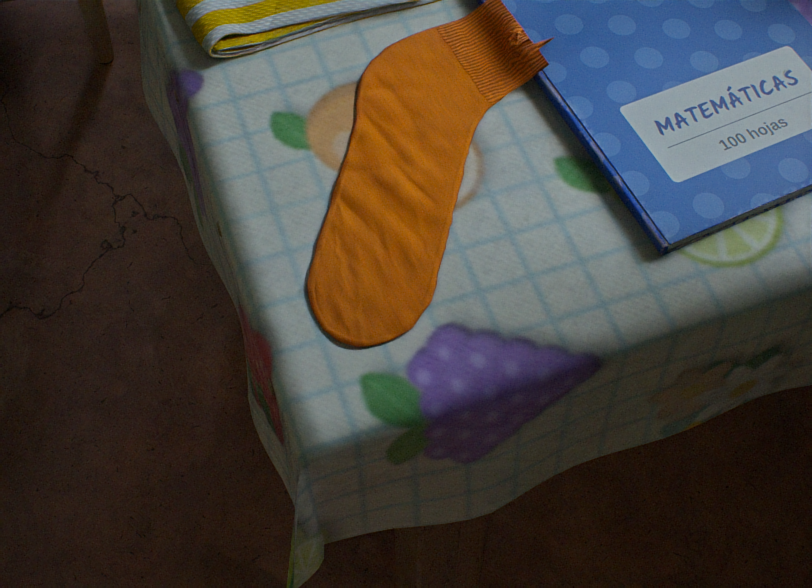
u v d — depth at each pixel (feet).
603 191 2.271
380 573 4.442
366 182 2.277
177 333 5.023
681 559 4.453
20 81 5.831
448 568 2.952
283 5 2.518
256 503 4.600
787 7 2.506
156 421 4.797
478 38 2.482
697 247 2.198
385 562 4.465
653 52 2.429
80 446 4.736
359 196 2.259
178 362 4.946
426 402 2.028
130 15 6.072
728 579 4.404
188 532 4.533
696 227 2.185
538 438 2.213
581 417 2.233
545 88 2.390
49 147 5.593
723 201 2.217
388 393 2.038
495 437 2.143
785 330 2.230
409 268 2.169
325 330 2.102
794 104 2.351
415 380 2.051
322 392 2.040
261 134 2.355
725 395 2.371
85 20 5.615
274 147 2.336
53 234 5.313
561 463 2.358
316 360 2.074
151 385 4.888
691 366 2.224
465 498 2.271
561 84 2.380
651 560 4.454
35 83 5.821
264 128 2.364
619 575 4.424
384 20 2.526
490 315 2.121
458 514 2.312
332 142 2.342
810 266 2.173
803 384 2.480
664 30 2.464
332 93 2.413
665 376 2.226
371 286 2.148
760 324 2.178
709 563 4.441
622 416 2.306
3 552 4.483
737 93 2.367
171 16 2.542
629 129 2.315
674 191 2.231
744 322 2.152
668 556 4.461
